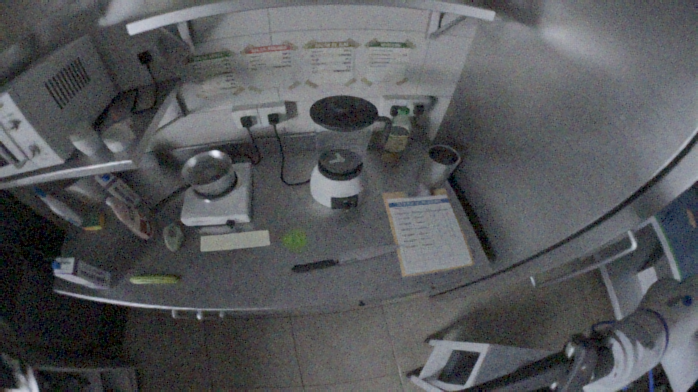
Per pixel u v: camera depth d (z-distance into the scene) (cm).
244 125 79.9
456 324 121.8
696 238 54.7
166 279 59.5
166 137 85.0
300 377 100.2
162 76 63.6
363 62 72.6
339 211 82.0
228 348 109.8
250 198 80.7
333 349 113.9
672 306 6.7
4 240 63.2
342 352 112.6
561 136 44.2
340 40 65.0
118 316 104.3
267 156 98.4
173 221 76.7
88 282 49.2
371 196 86.2
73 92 39.8
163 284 61.0
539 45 42.4
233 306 59.0
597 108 33.0
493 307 127.1
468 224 78.4
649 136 22.3
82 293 52.6
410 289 63.8
